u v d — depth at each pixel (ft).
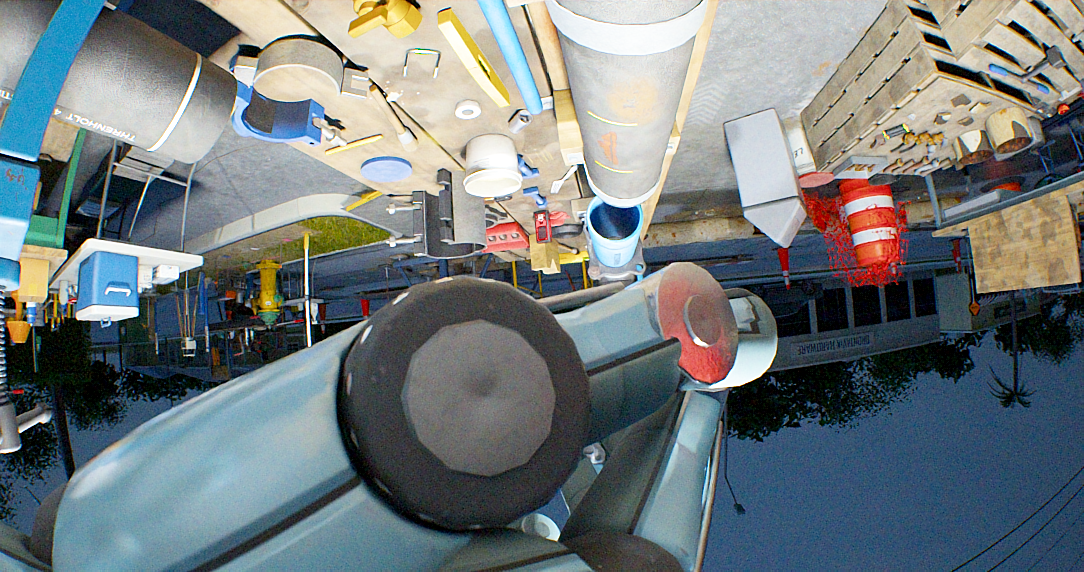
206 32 0.973
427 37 1.445
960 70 2.343
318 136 1.794
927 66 2.403
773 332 0.203
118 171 3.954
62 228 2.430
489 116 2.245
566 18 0.742
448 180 2.996
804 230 19.269
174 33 0.879
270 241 10.878
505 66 1.746
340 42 1.348
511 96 2.039
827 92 5.029
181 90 0.781
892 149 4.588
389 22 1.154
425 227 3.363
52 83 0.246
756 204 6.644
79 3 0.218
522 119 2.252
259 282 17.236
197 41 0.995
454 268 23.625
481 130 2.418
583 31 0.752
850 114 4.621
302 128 1.701
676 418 0.199
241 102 1.259
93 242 2.952
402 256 17.554
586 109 1.188
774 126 6.182
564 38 0.869
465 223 3.042
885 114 3.648
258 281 17.236
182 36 0.921
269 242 10.958
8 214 0.216
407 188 3.290
